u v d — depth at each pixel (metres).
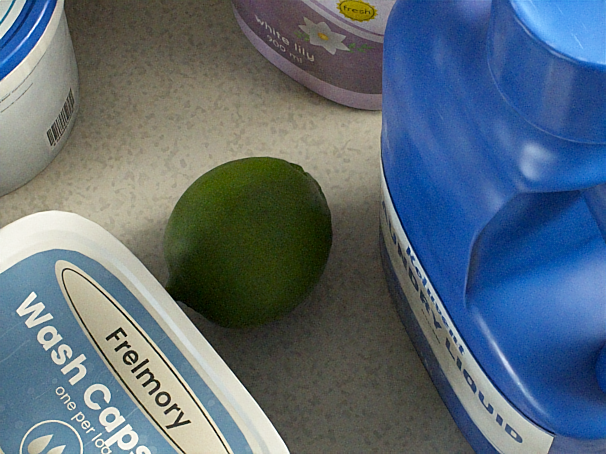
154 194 0.666
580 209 0.482
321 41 0.635
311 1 0.610
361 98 0.667
